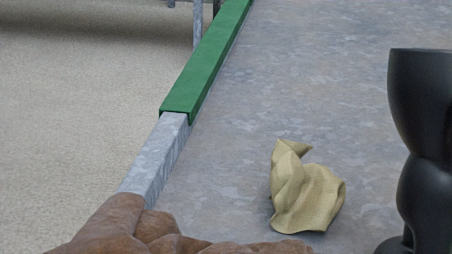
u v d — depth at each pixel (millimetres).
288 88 1192
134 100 3031
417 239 699
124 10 4021
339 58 1310
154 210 802
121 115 2908
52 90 3096
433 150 672
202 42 1247
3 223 2249
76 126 2817
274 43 1367
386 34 1424
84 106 2970
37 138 2726
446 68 644
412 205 689
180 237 742
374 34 1423
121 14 3962
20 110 2924
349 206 893
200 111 1106
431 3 1602
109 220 747
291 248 764
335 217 872
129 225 748
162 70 3310
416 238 700
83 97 3044
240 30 1417
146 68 3326
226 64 1273
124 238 688
